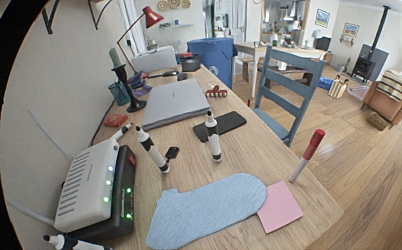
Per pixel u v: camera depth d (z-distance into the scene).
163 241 0.173
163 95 0.482
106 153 0.199
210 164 0.289
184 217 0.199
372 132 1.560
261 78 0.858
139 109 0.459
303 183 0.256
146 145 0.201
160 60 0.901
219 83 0.609
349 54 3.710
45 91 0.165
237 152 0.313
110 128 0.384
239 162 0.293
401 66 2.300
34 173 0.121
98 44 0.435
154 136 0.351
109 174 0.183
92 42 0.381
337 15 3.316
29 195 0.096
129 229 0.169
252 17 2.740
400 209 0.781
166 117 0.372
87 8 0.286
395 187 0.943
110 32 0.559
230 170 0.279
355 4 2.540
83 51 0.323
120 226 0.151
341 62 4.139
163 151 0.313
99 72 0.455
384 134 1.543
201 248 0.177
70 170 0.165
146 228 0.190
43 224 0.108
